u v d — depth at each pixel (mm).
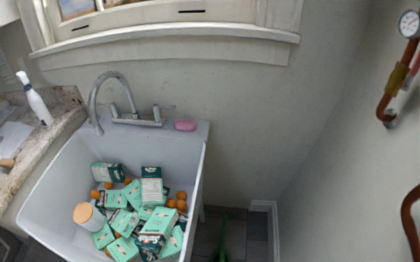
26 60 560
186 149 644
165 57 511
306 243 595
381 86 311
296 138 689
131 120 646
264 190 1024
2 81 672
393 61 259
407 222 159
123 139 663
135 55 514
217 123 697
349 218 386
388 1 224
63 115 637
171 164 720
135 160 746
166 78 583
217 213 1229
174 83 594
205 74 554
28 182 436
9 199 335
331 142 556
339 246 391
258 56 469
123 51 506
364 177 360
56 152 582
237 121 674
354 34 363
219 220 1188
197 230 1132
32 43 482
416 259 113
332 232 448
